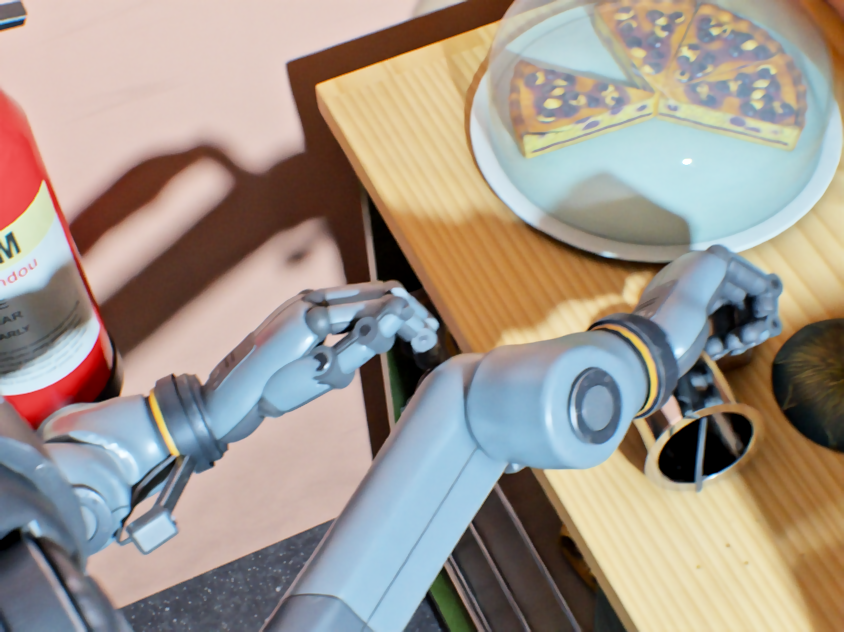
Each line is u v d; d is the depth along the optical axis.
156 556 1.922
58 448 0.858
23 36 1.240
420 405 0.868
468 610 1.832
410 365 1.591
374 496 0.834
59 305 1.265
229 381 0.909
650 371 0.874
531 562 1.517
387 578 0.821
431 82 1.266
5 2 1.208
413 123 1.237
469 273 1.136
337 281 1.662
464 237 1.158
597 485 1.017
